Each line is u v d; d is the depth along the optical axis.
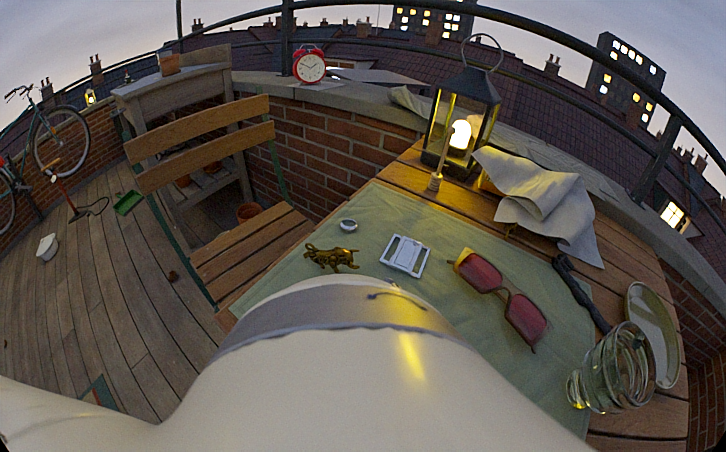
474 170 0.431
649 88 0.241
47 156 0.852
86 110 1.124
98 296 0.710
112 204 1.253
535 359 0.166
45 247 0.657
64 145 0.925
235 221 1.284
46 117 0.627
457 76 0.328
